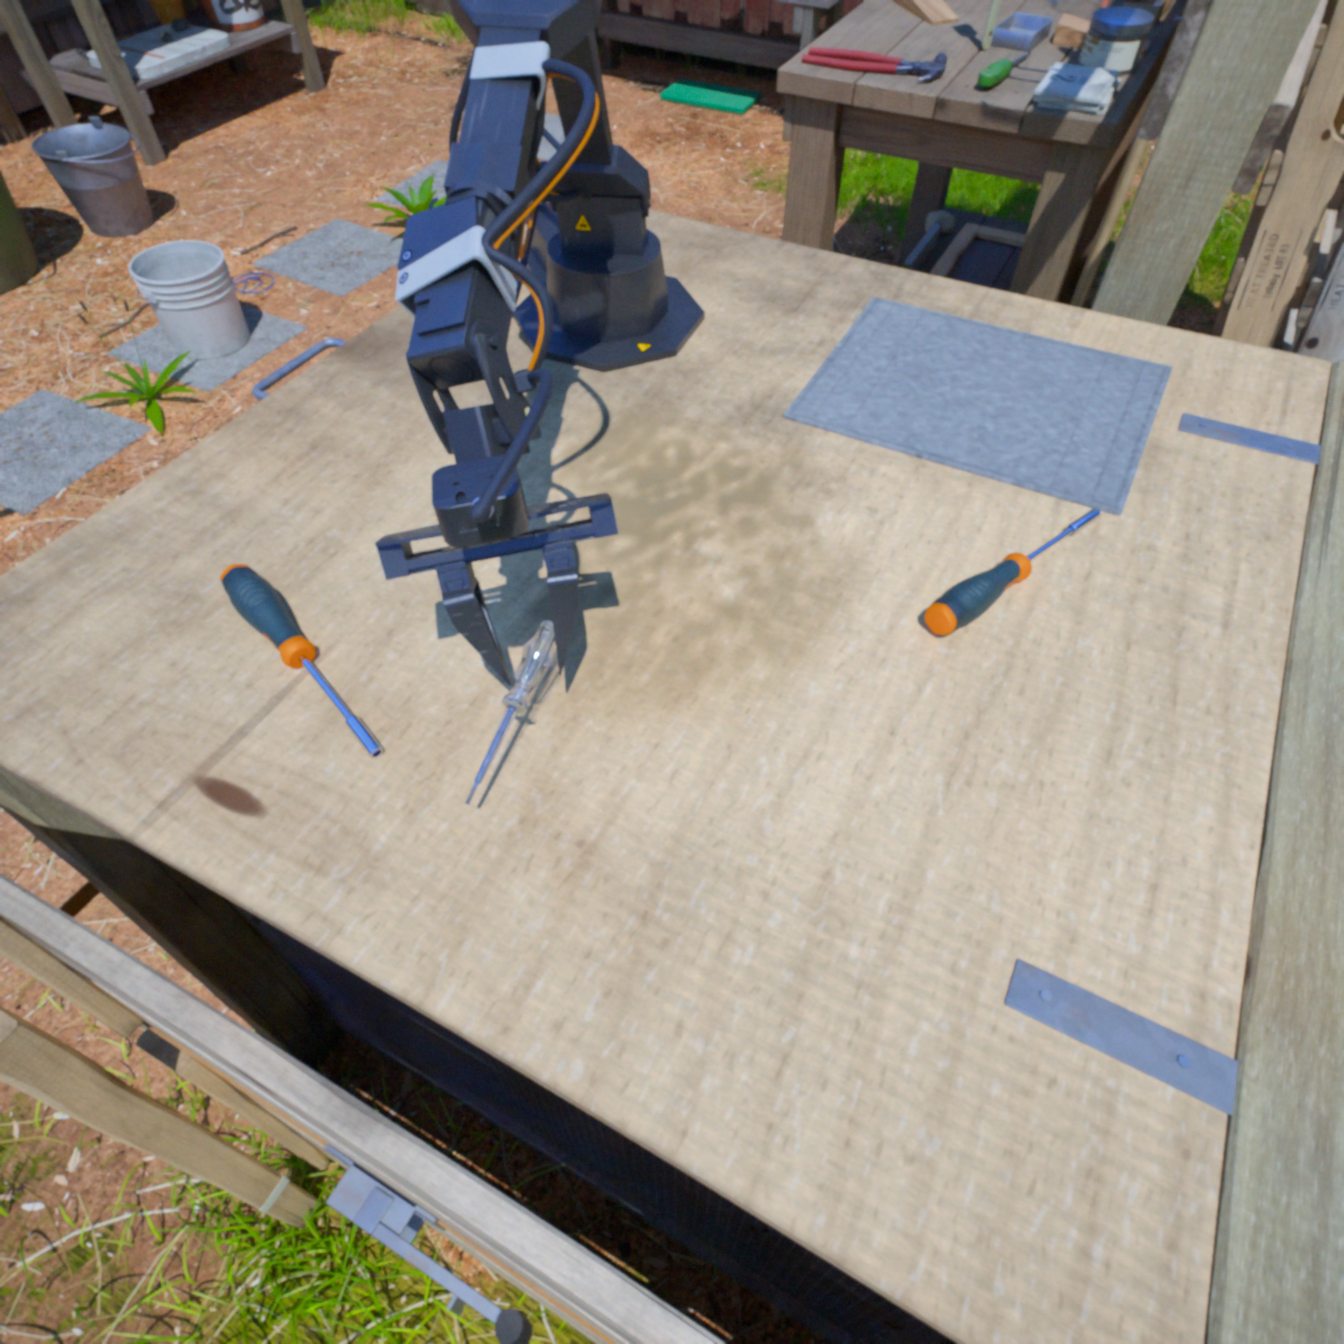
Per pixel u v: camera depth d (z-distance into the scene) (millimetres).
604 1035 517
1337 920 559
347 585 753
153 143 3457
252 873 584
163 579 757
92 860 849
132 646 709
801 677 688
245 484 838
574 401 925
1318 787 620
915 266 2530
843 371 952
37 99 3624
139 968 578
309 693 679
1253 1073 502
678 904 568
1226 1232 456
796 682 685
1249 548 778
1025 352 973
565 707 670
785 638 714
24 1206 1267
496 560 772
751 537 791
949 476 844
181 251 2603
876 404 913
